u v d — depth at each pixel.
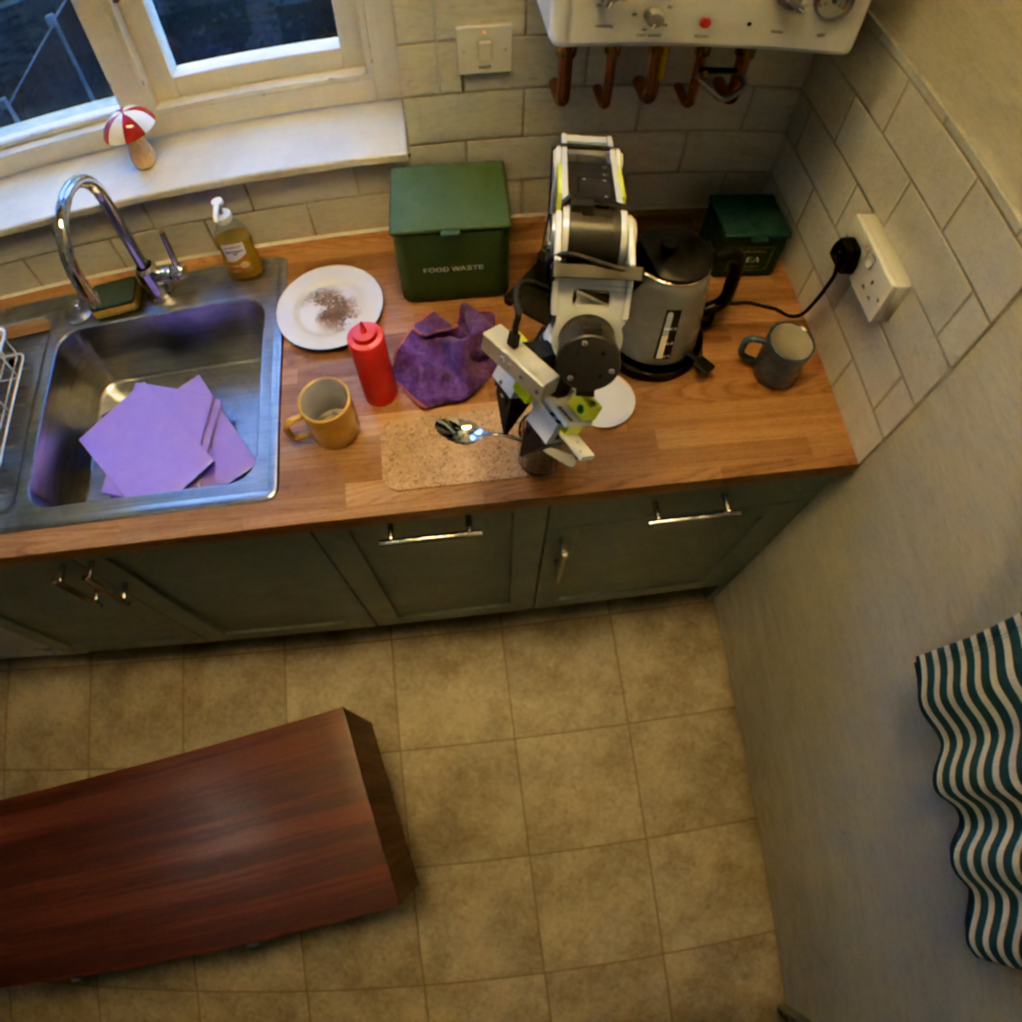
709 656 1.879
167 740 1.778
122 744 1.770
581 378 0.663
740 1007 1.517
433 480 1.074
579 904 1.631
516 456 1.090
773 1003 1.517
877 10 0.805
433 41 0.931
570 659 1.878
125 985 1.513
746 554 1.564
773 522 1.377
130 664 1.858
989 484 0.786
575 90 1.043
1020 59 0.585
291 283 1.216
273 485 1.071
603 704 1.830
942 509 0.891
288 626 1.694
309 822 1.266
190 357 1.336
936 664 0.816
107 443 1.214
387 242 1.272
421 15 0.887
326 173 1.141
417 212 1.063
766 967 1.555
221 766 1.303
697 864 1.665
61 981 1.502
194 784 1.288
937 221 0.793
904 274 0.883
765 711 1.617
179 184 1.089
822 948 1.319
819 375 1.160
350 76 1.109
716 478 1.082
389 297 1.219
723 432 1.113
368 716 1.816
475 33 0.918
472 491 1.072
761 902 1.622
